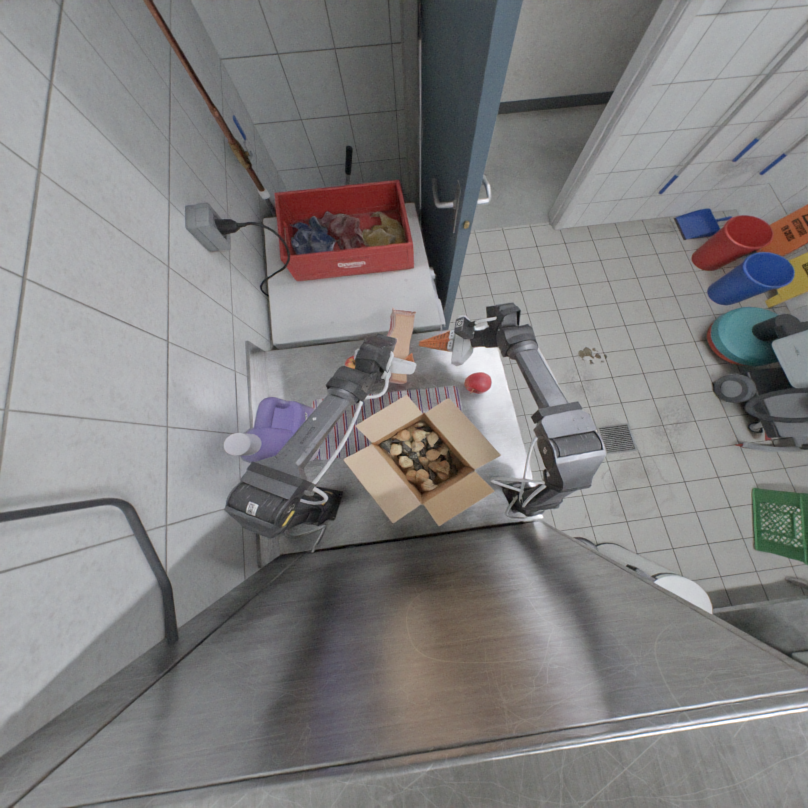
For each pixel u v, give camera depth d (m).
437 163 1.028
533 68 2.010
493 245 1.991
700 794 0.206
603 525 1.586
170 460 0.500
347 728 0.247
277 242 1.002
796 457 1.666
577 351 1.815
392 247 0.860
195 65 0.822
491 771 0.209
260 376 0.841
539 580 0.460
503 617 0.375
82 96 0.463
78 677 0.328
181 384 0.556
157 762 0.238
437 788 0.207
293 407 0.688
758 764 0.209
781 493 1.494
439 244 1.230
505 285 1.921
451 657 0.315
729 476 1.643
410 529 0.784
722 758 0.210
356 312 0.941
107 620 0.365
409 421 0.681
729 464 1.658
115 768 0.238
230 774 0.221
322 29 0.955
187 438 0.546
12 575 0.292
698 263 1.925
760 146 1.587
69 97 0.441
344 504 0.799
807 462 1.660
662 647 0.291
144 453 0.455
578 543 0.593
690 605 0.350
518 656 0.304
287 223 0.957
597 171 1.599
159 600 0.436
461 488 0.642
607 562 0.491
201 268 0.680
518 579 0.472
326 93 1.121
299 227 0.961
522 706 0.246
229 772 0.223
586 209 1.876
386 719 0.250
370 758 0.220
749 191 1.903
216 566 0.558
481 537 0.711
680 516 1.596
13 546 0.296
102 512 0.382
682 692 0.240
